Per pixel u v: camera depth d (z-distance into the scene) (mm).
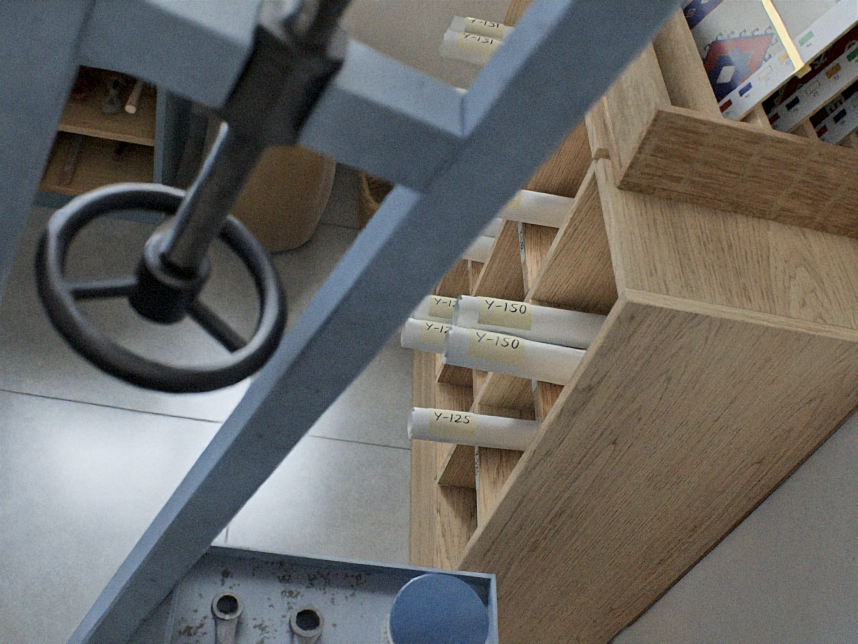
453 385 1531
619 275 811
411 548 1638
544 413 965
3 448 1597
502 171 430
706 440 947
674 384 872
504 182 435
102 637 889
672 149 845
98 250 1950
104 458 1635
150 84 1892
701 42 964
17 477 1568
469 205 446
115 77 1918
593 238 998
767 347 829
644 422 922
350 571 860
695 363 847
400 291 494
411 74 428
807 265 878
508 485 1028
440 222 455
